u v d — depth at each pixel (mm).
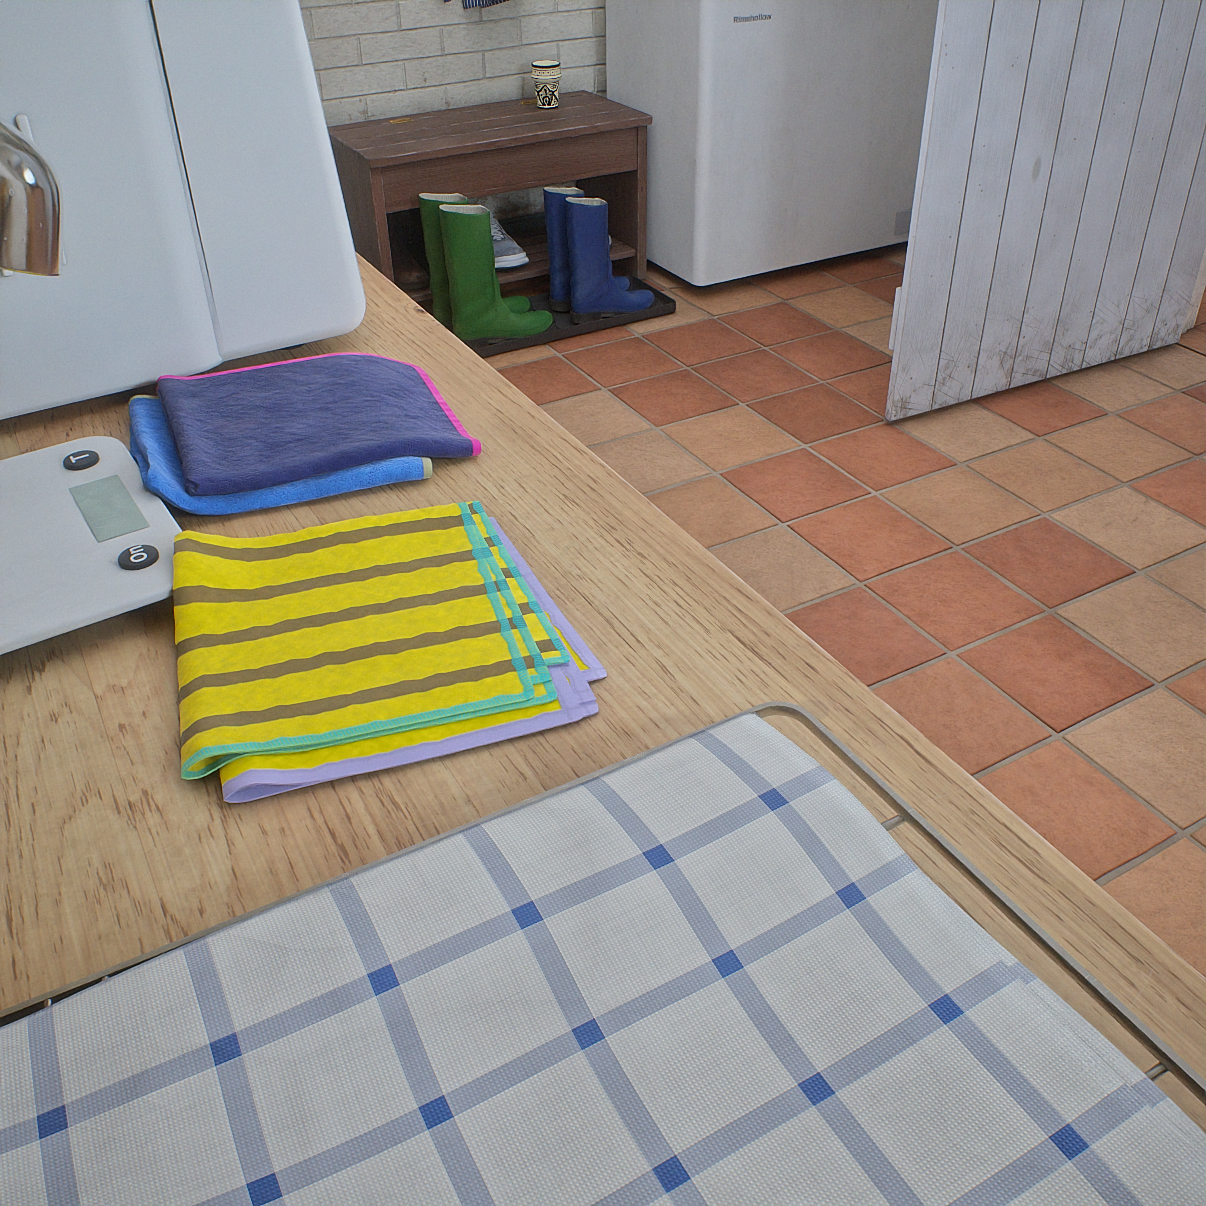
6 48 556
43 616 479
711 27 2784
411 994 317
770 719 449
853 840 359
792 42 2915
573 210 2864
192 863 393
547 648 476
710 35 2795
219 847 399
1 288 611
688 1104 290
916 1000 311
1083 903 374
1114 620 1989
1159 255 2708
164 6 585
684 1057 301
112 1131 284
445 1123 287
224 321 687
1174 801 1639
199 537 518
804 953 326
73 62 574
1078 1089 289
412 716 441
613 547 549
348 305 721
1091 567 2121
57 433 654
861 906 338
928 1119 284
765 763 388
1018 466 2430
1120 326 2776
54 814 412
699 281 3166
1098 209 2529
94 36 573
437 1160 279
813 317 3105
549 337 2966
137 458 593
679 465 2448
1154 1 2291
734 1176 275
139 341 663
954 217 2344
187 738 431
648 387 2755
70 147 594
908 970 319
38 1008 322
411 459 599
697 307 3170
